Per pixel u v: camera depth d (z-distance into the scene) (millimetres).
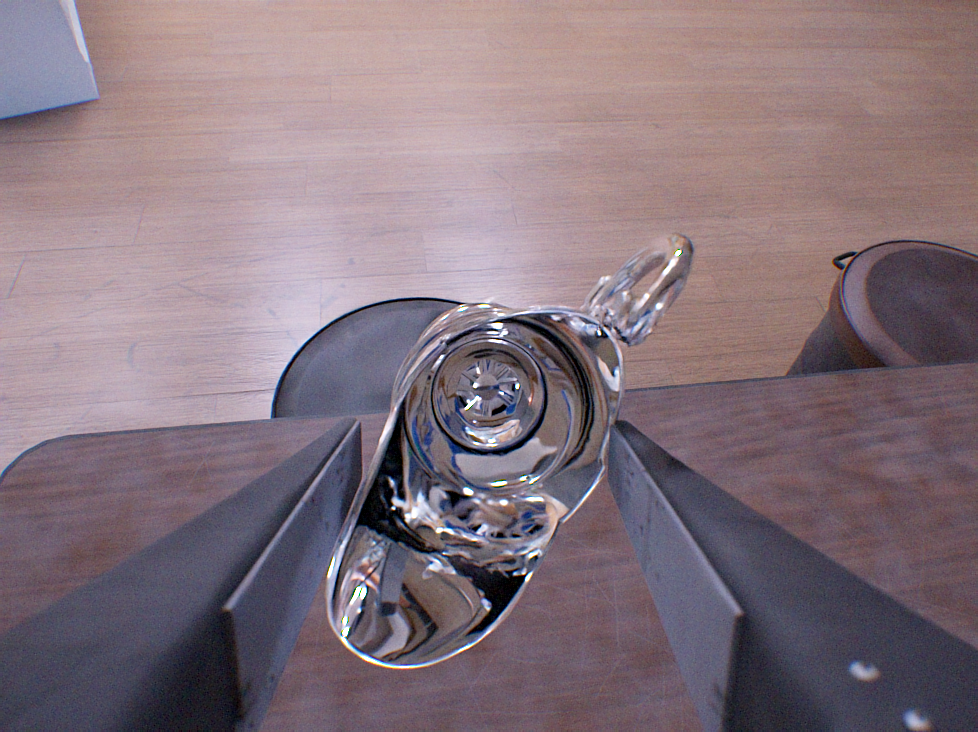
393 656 154
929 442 435
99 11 2262
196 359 1340
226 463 398
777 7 2577
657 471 132
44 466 389
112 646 73
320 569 128
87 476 387
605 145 1899
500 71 2131
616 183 1787
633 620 352
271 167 1750
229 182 1701
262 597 95
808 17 2536
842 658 72
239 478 392
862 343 876
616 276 168
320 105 1950
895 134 2033
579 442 200
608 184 1781
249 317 1418
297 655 332
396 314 846
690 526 109
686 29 2403
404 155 1814
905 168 1917
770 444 428
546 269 1560
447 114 1954
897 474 418
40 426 1222
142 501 379
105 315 1400
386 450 163
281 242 1570
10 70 1759
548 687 329
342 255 1553
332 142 1835
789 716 70
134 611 80
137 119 1860
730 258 1622
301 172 1743
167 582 87
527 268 1559
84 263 1494
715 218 1716
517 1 2468
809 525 393
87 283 1455
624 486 151
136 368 1317
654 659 340
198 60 2080
